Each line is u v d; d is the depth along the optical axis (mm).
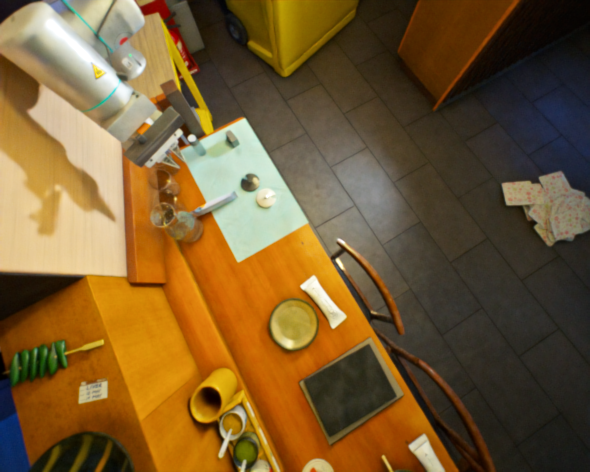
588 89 1932
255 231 922
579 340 1518
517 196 1677
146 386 560
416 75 1863
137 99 489
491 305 1563
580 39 2041
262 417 783
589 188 1744
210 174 975
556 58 2001
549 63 1990
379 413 785
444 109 1896
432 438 769
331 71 1979
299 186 1752
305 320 841
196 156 993
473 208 1712
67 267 526
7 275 424
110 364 525
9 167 455
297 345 817
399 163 1792
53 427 500
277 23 1558
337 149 1818
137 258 717
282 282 880
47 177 522
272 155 1808
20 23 375
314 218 1698
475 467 1018
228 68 1988
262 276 885
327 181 1760
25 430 499
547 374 1474
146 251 770
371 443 766
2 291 455
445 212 1706
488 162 1793
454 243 1656
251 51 2027
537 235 1667
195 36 1928
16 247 440
